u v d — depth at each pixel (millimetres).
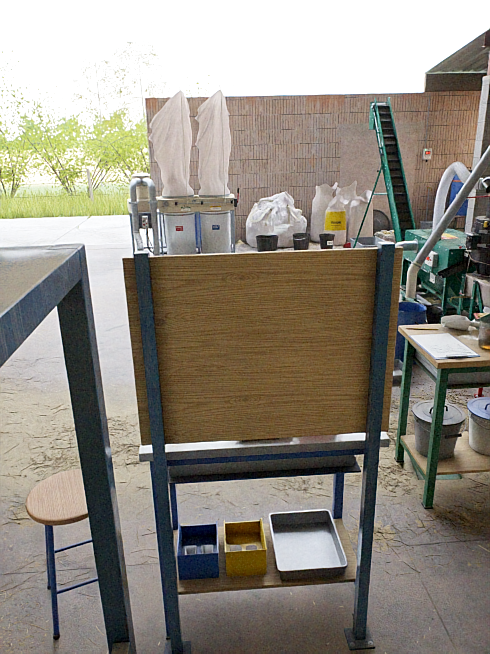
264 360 1620
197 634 2053
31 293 489
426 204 9976
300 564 2132
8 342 429
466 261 4890
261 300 1554
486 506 2719
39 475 3062
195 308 1548
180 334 1572
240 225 9864
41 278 527
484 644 1983
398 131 9483
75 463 3169
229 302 1549
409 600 2179
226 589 2030
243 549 2214
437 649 1968
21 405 3899
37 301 505
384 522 2624
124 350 4893
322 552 2191
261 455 1789
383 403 1701
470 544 2469
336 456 1900
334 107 9276
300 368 1638
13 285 501
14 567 2402
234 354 1606
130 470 3090
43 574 2359
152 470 1773
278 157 9497
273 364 1627
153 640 2032
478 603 2157
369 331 1612
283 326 1586
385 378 1671
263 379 1642
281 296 1554
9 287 494
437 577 2289
